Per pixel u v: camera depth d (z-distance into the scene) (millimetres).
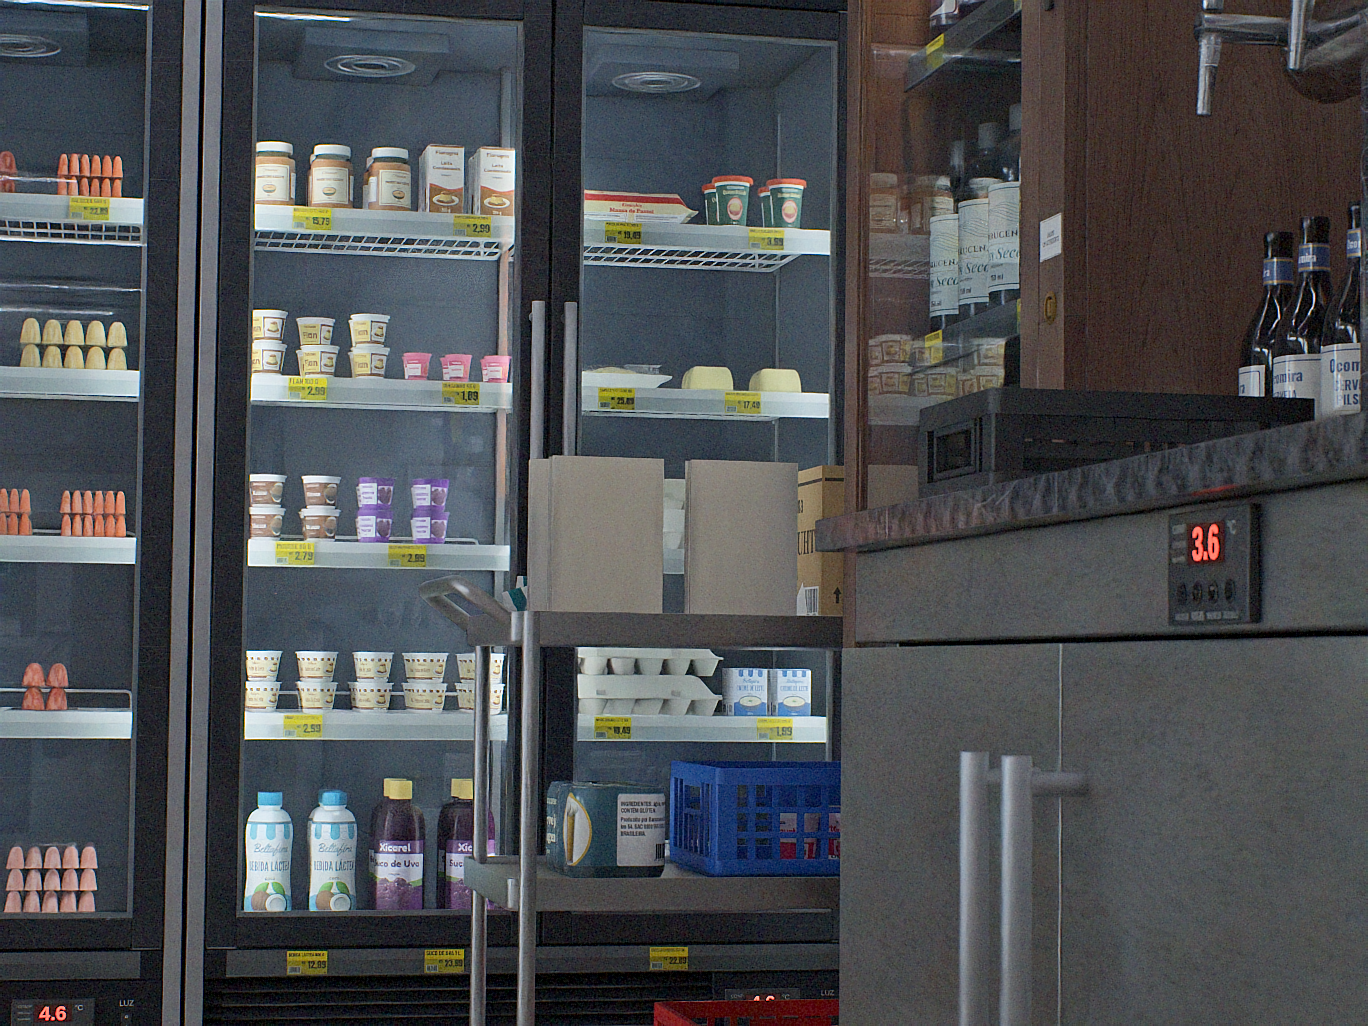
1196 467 1685
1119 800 1869
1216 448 1656
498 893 3551
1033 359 2763
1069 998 1955
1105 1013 1886
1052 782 1923
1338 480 1574
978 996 1998
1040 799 2024
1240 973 1667
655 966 4608
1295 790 1597
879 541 2365
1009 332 3058
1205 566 1749
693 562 3605
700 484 3613
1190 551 1772
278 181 4673
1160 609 1842
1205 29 2284
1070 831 1961
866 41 3431
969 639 2246
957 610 2273
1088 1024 1917
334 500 4685
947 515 2174
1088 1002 1918
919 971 2307
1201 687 1736
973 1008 1997
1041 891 2017
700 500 3612
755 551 3631
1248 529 1687
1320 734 1566
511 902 3487
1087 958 1922
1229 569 1712
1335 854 1544
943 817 2252
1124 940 1854
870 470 3403
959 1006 2005
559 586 3561
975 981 1999
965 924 2003
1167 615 1830
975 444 2373
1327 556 1595
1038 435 2333
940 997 2249
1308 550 1620
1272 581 1668
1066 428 2559
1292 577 1640
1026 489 1992
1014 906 1911
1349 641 1533
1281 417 2379
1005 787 1919
